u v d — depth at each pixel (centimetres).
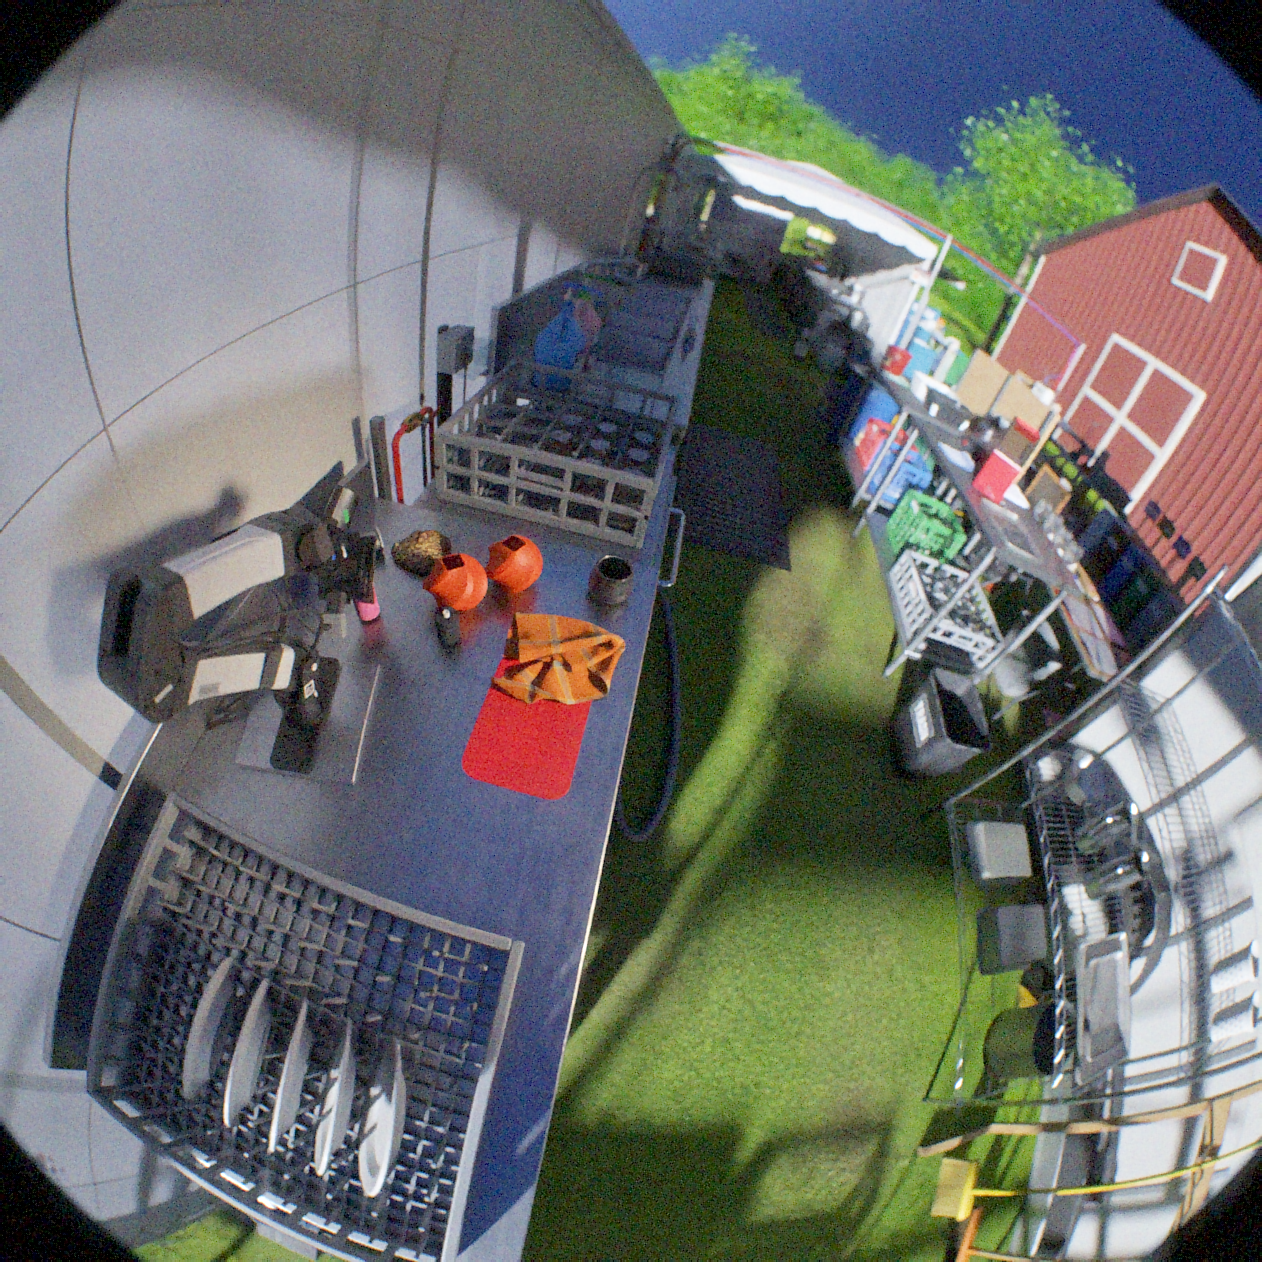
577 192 170.4
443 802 63.2
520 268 153.3
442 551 90.4
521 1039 45.0
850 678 219.4
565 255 195.6
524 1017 47.0
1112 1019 66.8
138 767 42.5
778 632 228.7
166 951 35.5
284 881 48.4
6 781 22.2
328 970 43.1
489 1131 35.5
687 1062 107.0
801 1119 95.3
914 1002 125.0
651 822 154.8
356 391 92.1
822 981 129.2
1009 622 289.1
